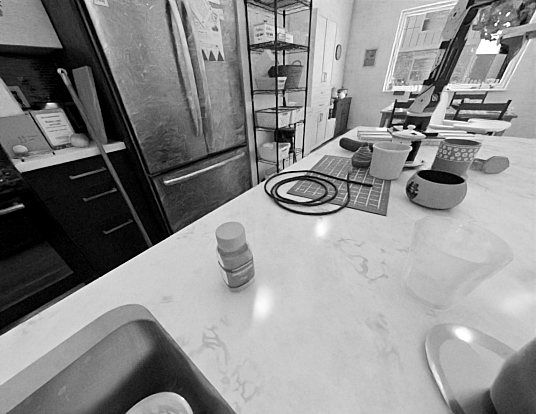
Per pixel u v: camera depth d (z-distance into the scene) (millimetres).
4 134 928
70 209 1094
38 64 1234
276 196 528
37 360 227
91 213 1175
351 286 290
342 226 409
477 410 177
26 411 234
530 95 3459
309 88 3103
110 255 1326
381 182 565
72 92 998
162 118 1205
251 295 284
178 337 241
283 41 1472
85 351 267
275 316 257
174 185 1399
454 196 410
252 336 238
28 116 968
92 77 1013
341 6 3921
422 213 436
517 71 3429
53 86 1307
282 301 275
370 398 188
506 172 595
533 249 335
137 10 969
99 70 979
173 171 1362
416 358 213
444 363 207
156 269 332
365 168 658
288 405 186
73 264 1137
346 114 4889
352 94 5046
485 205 452
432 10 3766
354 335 234
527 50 3281
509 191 500
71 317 268
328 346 226
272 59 1476
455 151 526
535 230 375
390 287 286
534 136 3630
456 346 219
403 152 526
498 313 249
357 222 418
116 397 322
